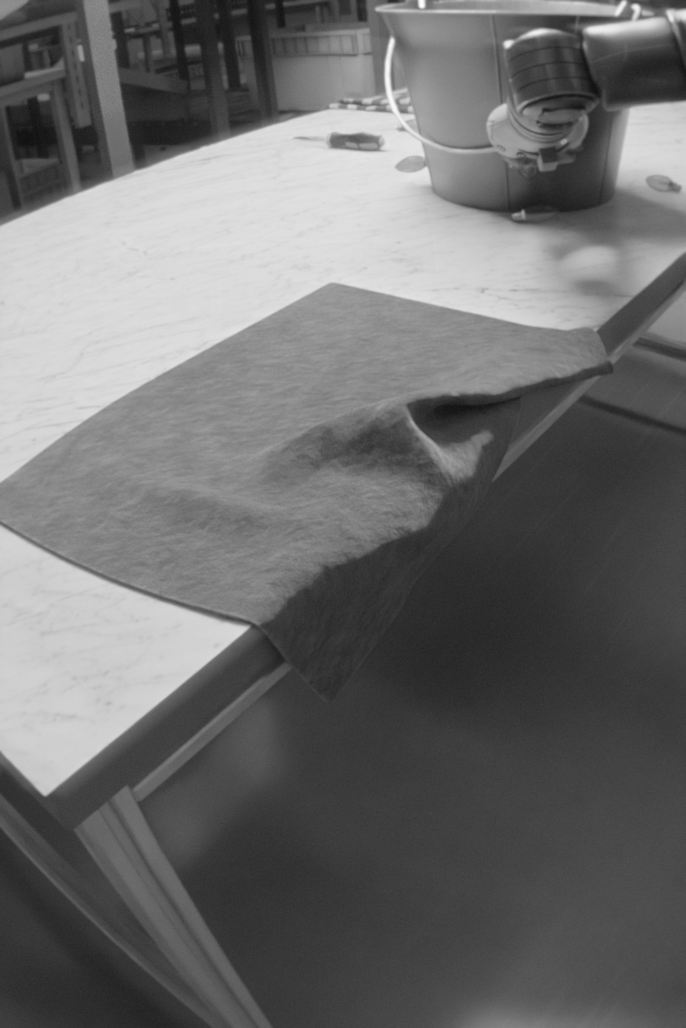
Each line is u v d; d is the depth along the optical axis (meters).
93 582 0.433
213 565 0.431
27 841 0.932
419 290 0.702
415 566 0.476
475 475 0.497
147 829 0.401
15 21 1.996
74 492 0.499
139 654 0.387
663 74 0.476
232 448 0.520
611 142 0.818
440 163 0.879
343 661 0.471
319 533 0.438
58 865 0.897
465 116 0.801
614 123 0.802
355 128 1.314
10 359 0.682
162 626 0.402
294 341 0.635
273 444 0.516
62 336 0.706
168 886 0.434
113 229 0.963
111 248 0.898
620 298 0.662
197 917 0.470
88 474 0.512
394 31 0.804
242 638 0.395
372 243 0.811
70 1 2.067
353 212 0.904
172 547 0.446
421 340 0.616
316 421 0.536
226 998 0.549
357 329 0.642
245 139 1.326
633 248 0.759
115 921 0.838
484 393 0.514
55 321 0.738
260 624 0.397
